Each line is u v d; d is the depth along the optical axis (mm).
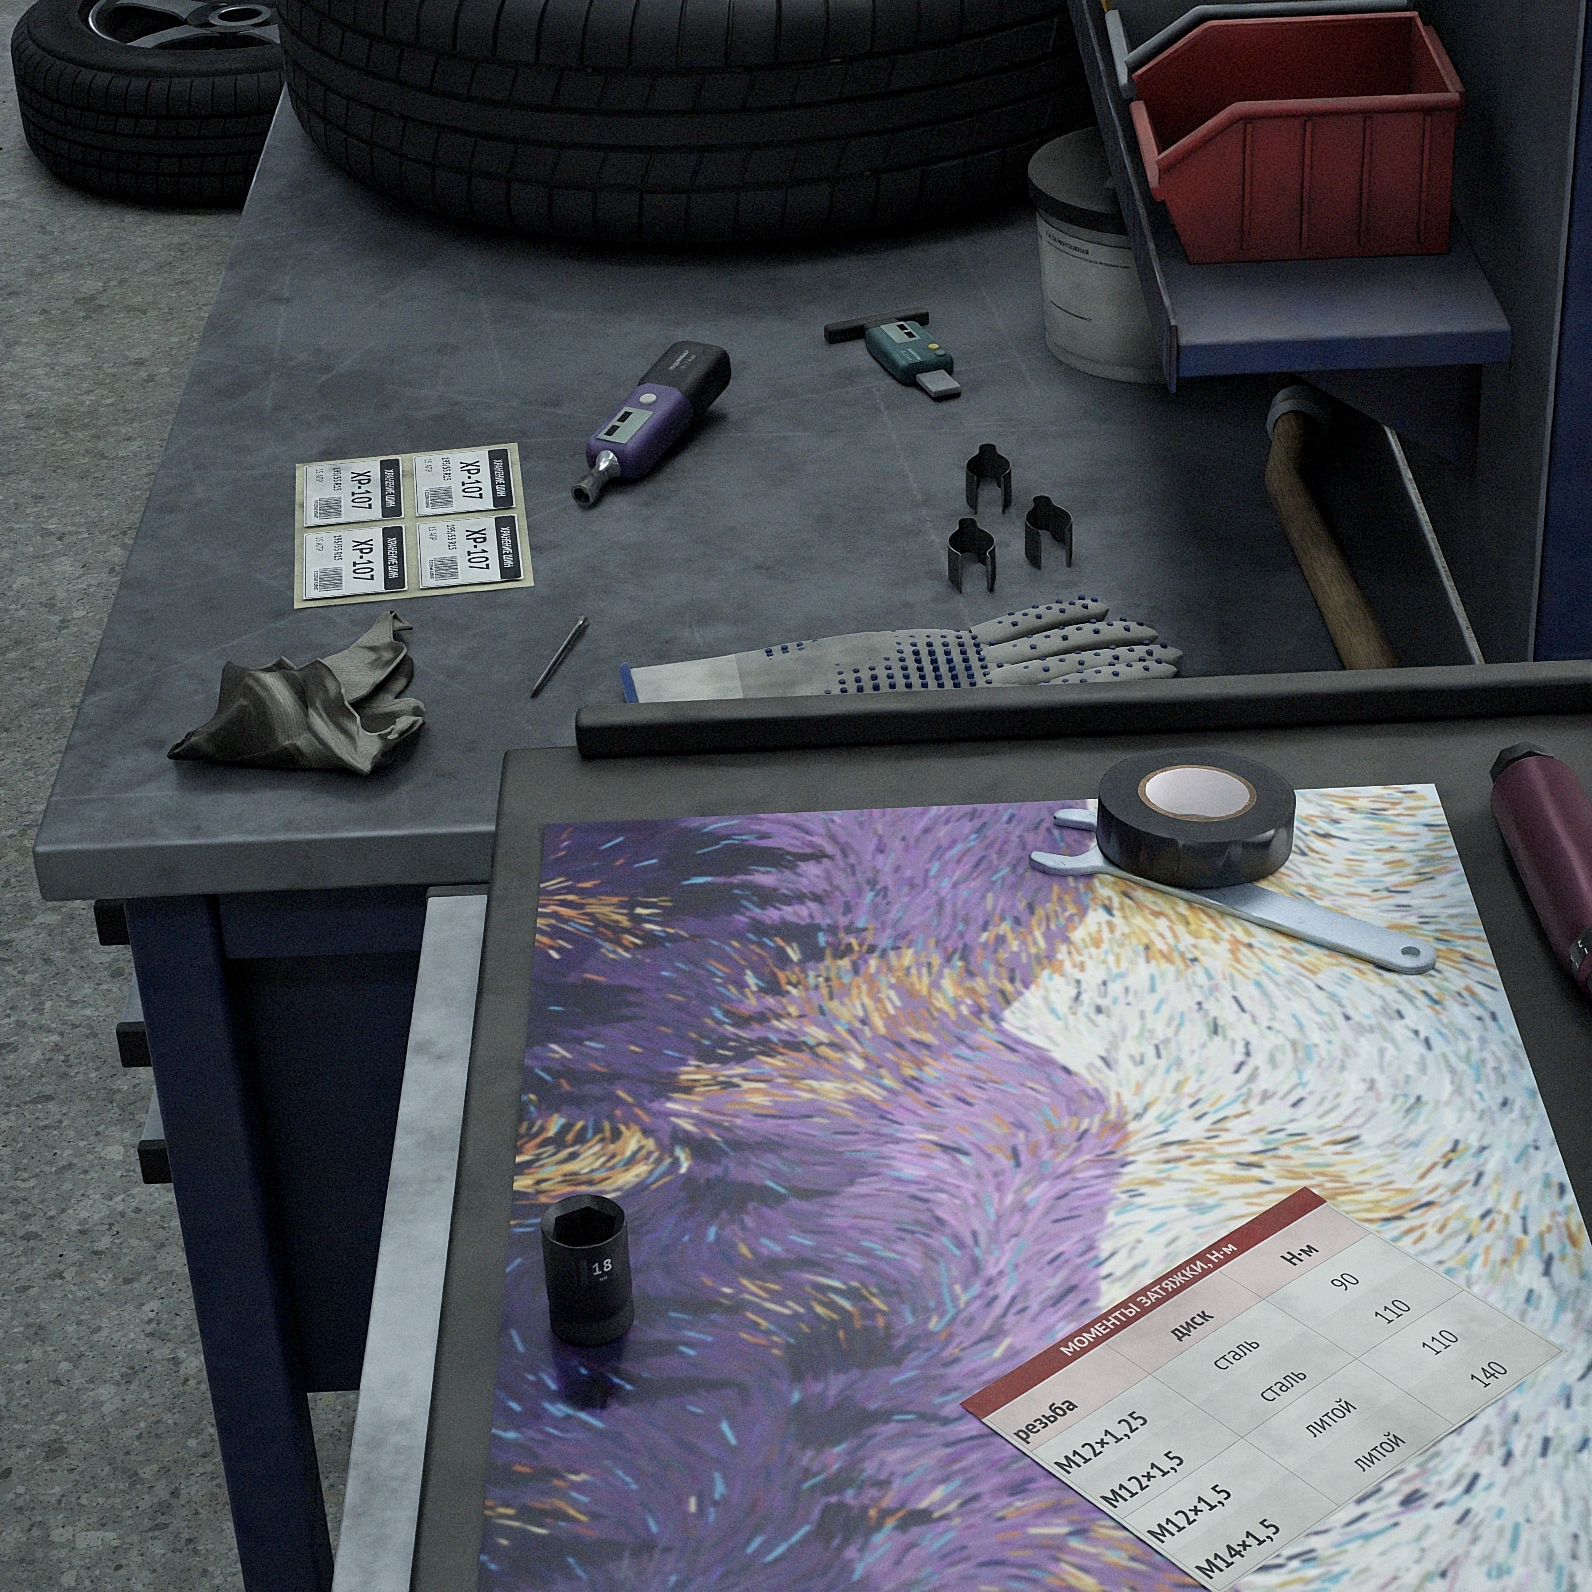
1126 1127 1100
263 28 4325
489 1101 1128
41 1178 2553
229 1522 2227
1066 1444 973
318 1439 2292
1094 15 1691
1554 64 1318
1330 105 1376
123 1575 2189
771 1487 964
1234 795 1245
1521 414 1408
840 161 1911
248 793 1470
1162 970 1175
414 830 1440
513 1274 1050
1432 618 1557
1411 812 1256
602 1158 1098
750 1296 1036
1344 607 1527
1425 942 1177
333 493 1714
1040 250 1806
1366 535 1630
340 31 1974
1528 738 1299
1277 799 1229
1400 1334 1005
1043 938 1195
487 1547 948
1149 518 1656
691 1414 991
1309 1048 1132
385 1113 1589
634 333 1874
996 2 1903
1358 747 1299
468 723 1513
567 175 1922
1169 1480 958
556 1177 1090
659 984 1181
